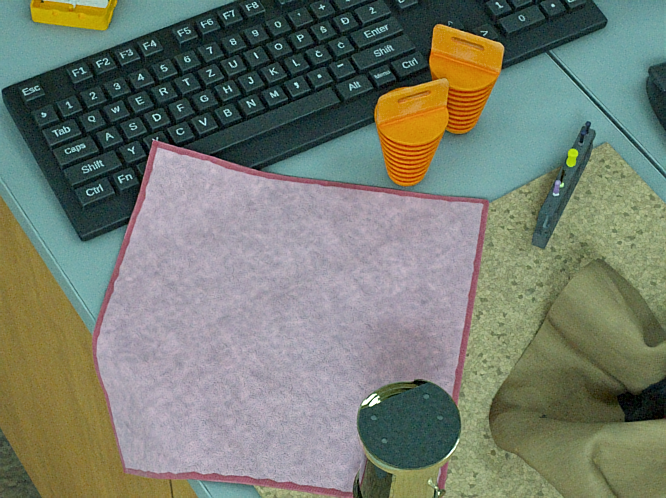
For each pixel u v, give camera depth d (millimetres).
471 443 1036
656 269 1119
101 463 1412
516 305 1099
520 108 1206
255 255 1120
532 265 1118
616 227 1139
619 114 1205
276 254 1121
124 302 1094
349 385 1056
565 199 1130
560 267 1118
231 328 1081
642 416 1047
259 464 1021
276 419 1040
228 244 1125
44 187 1153
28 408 1673
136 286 1102
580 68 1231
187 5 1259
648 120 1202
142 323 1085
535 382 1060
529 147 1184
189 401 1047
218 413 1042
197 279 1107
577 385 1054
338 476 1018
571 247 1128
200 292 1101
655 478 995
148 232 1127
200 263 1115
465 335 1081
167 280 1106
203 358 1066
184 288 1102
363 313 1089
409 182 1150
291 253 1121
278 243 1126
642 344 1004
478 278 1111
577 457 965
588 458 963
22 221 1152
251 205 1145
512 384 1055
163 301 1095
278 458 1024
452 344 1077
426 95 1097
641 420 1044
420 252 1119
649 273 1117
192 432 1035
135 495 1331
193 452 1028
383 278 1106
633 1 1273
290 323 1083
